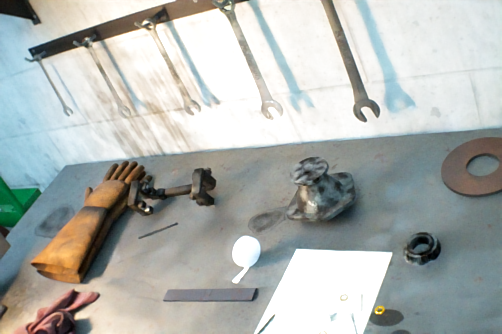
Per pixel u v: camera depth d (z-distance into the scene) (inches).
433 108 43.07
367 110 45.75
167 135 57.21
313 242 38.76
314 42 43.41
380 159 42.74
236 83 49.23
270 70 46.88
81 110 59.96
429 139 42.16
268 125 51.06
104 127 60.32
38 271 48.34
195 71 50.10
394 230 36.50
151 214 49.52
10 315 46.14
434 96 42.32
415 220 36.39
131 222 49.82
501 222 33.08
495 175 35.98
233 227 43.55
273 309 35.42
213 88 50.63
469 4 36.23
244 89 49.34
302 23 42.68
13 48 57.58
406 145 42.75
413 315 30.76
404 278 33.10
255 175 47.76
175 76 48.98
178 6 45.73
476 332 28.08
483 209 34.54
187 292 39.56
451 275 31.75
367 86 44.21
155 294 41.04
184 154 55.39
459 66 39.73
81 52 53.99
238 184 47.74
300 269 37.22
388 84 43.30
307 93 47.00
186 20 46.66
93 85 56.53
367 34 41.12
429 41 39.42
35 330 39.83
